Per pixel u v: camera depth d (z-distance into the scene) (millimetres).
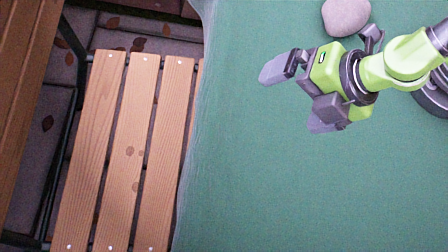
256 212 914
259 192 928
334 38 1088
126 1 1743
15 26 903
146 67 1267
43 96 1606
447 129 1066
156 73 1266
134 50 1729
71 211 1108
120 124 1199
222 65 992
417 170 1015
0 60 864
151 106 1233
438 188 1011
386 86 667
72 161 1147
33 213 1475
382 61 670
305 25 1084
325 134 1000
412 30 1142
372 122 1033
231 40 1019
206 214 882
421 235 966
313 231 924
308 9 1102
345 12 1060
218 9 1055
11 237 941
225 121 957
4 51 874
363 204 964
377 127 1032
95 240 1095
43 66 995
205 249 864
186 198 898
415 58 635
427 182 1010
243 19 1051
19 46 917
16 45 908
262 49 1038
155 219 1135
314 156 978
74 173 1139
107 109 1209
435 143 1047
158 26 1785
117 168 1160
